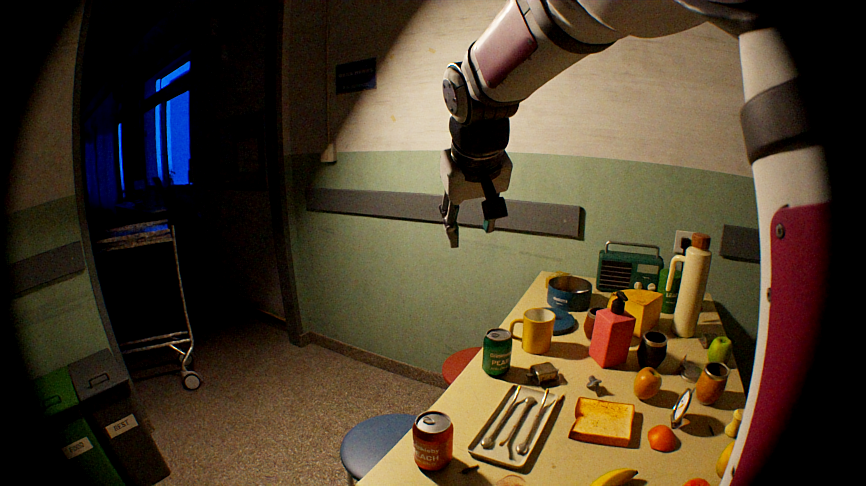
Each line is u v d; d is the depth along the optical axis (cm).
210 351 220.3
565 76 127.8
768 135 6.1
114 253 431.9
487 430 64.7
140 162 358.8
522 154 144.9
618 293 79.3
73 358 102.8
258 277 256.6
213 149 253.4
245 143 229.8
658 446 50.8
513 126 143.9
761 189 7.2
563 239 144.3
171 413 153.9
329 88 185.5
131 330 234.0
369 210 187.6
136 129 349.9
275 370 206.2
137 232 160.4
